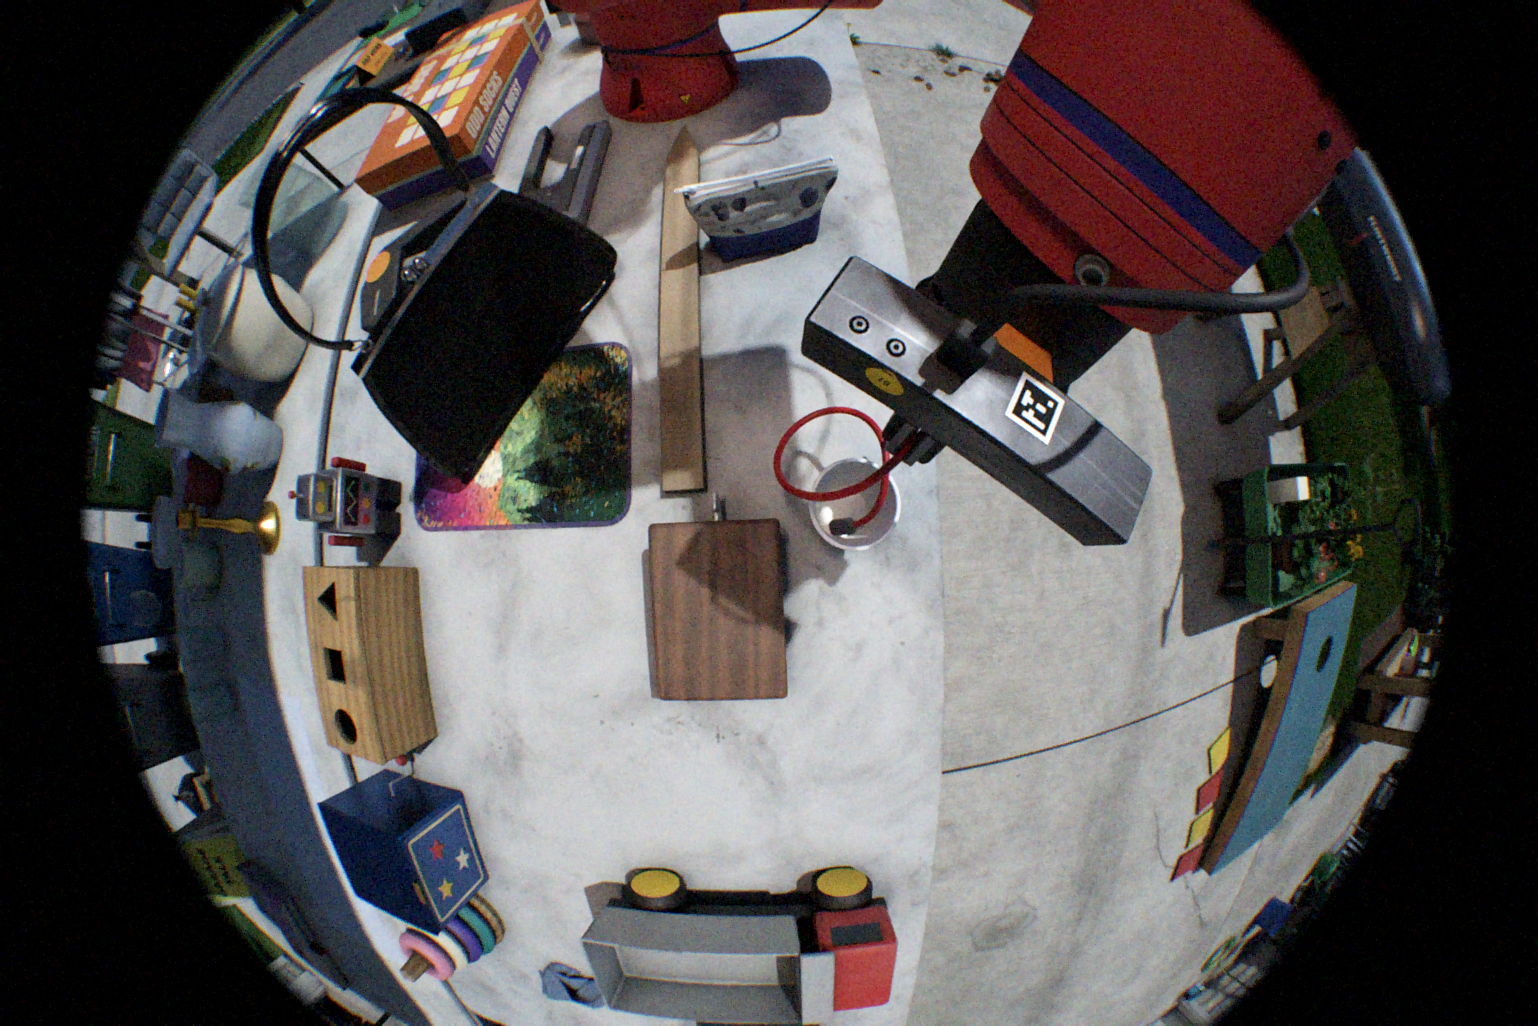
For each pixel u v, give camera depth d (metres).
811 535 0.453
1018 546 1.184
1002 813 1.105
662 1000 0.297
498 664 0.440
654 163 0.498
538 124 0.512
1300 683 0.866
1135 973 0.960
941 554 0.452
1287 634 0.939
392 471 0.461
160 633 0.937
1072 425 0.132
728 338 0.472
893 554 0.450
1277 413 1.227
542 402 0.466
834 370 0.155
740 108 0.508
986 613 1.168
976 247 0.144
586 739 0.432
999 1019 0.975
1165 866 1.046
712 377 0.468
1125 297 0.073
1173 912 1.004
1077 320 0.130
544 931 0.401
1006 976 1.014
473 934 0.344
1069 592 1.170
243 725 0.418
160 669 0.926
